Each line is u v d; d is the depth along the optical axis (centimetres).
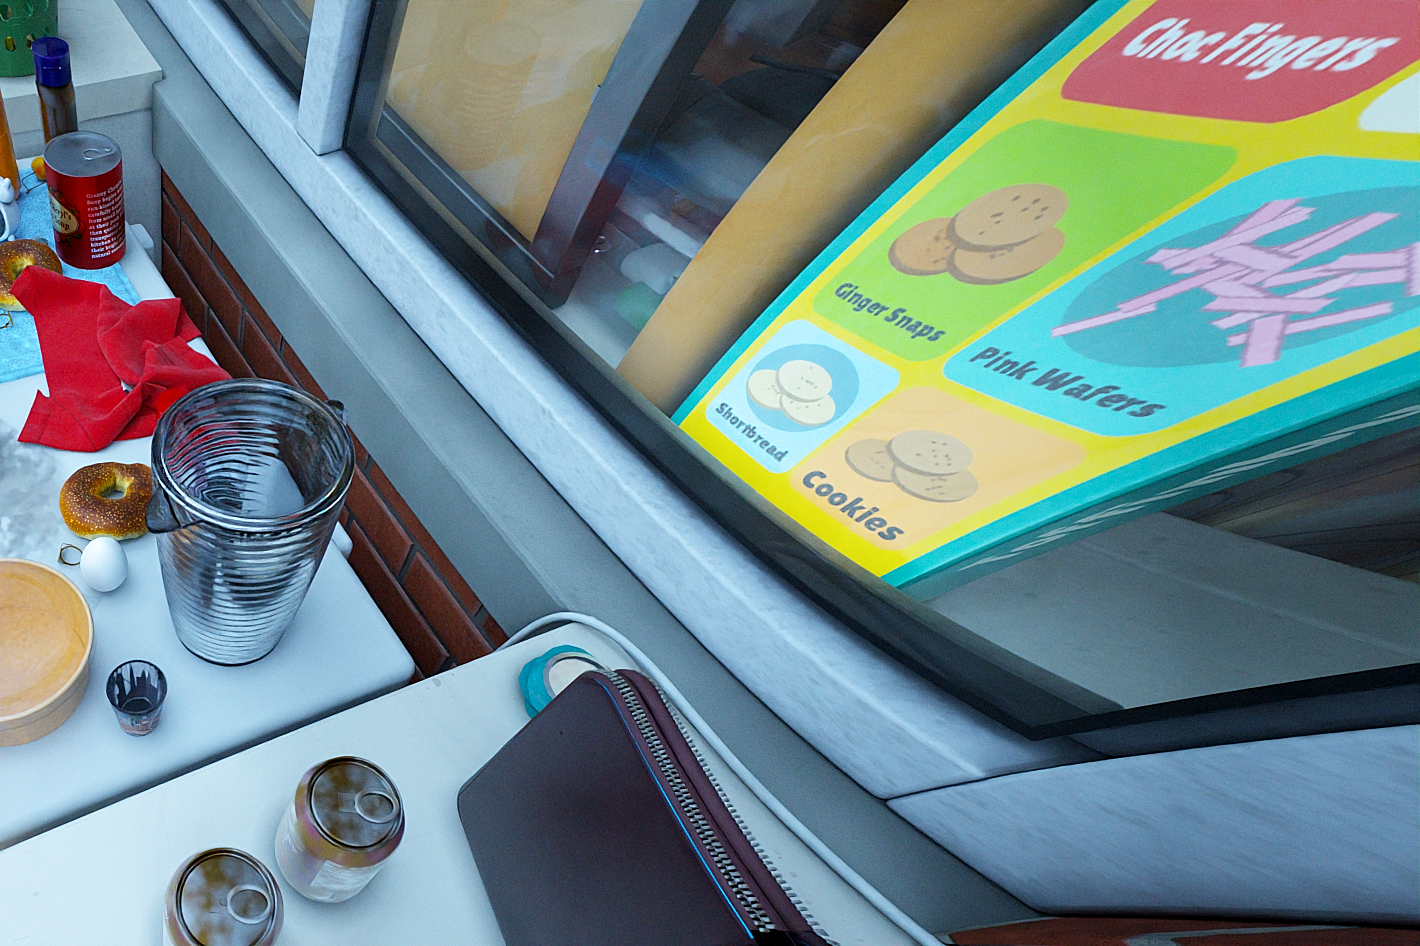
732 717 60.7
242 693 66.1
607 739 37.9
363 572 101.1
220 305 116.8
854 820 57.0
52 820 61.2
